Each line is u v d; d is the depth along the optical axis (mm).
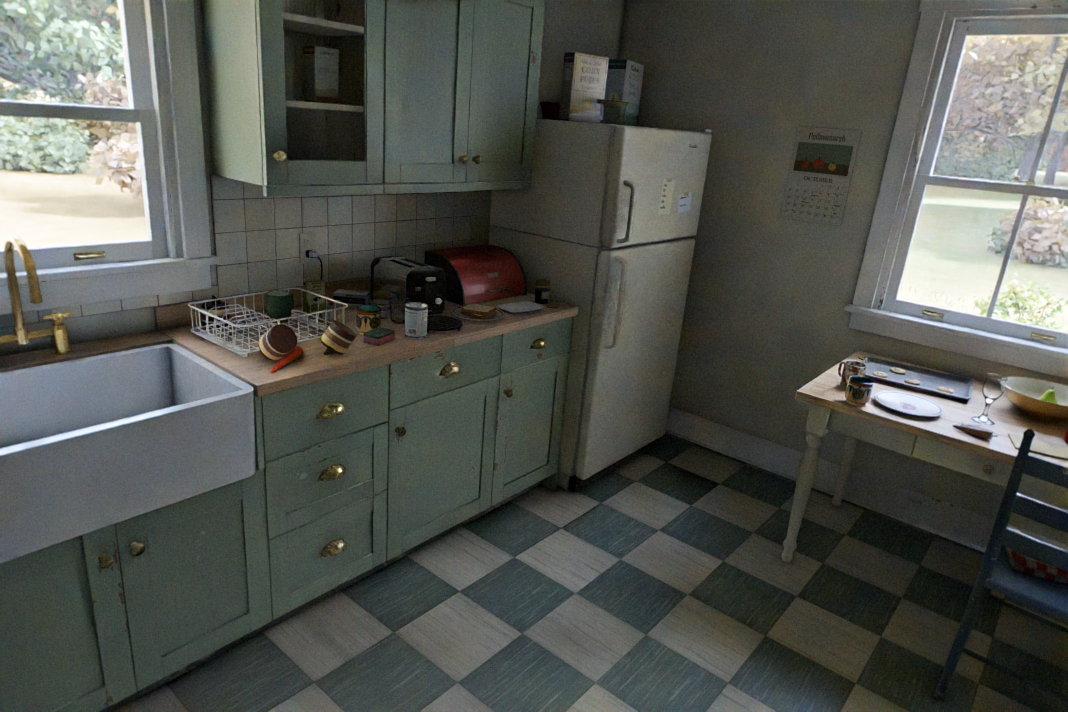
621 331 3076
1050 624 2290
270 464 1999
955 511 3103
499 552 2772
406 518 2523
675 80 3565
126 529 1724
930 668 2337
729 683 2202
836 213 3182
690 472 3556
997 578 2084
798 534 3072
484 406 2693
